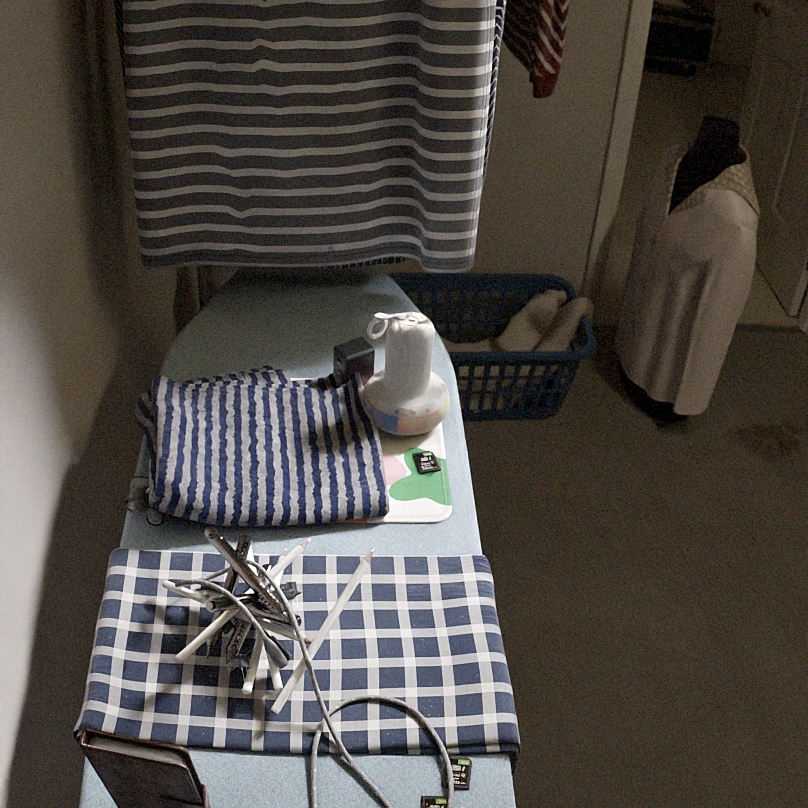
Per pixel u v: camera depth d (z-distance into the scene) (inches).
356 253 44.63
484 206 94.81
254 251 43.68
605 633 72.70
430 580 33.68
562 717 66.02
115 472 50.27
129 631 30.58
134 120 38.05
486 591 33.21
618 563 78.93
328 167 40.81
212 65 37.13
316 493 35.85
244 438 37.35
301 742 27.73
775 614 74.27
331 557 34.32
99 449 46.66
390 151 41.63
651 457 90.23
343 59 37.17
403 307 47.90
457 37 36.85
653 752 63.31
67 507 40.26
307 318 46.64
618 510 84.17
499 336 96.22
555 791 60.65
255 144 39.63
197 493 34.15
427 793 26.62
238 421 38.14
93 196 43.81
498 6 38.61
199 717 28.11
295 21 35.72
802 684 68.00
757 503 85.50
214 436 37.21
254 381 40.61
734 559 79.55
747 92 123.27
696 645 71.68
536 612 74.32
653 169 146.78
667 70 195.26
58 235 38.19
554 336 91.84
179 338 44.73
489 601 32.84
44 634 35.42
